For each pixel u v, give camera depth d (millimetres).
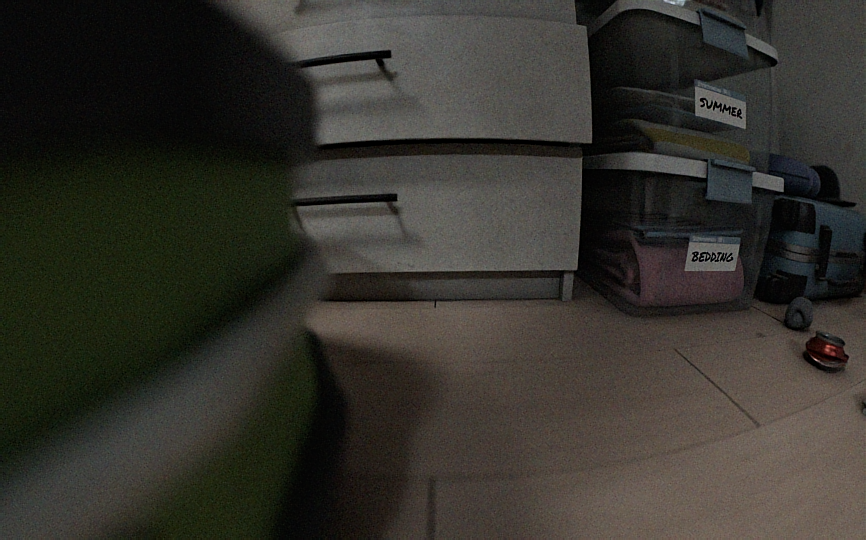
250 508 83
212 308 80
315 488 120
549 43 443
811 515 125
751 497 169
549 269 579
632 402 319
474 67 457
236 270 95
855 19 332
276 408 118
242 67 66
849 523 95
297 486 121
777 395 275
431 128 483
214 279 82
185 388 55
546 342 464
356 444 282
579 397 338
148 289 56
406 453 273
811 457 176
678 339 442
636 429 278
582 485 226
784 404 257
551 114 474
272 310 97
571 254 571
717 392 308
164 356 60
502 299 633
